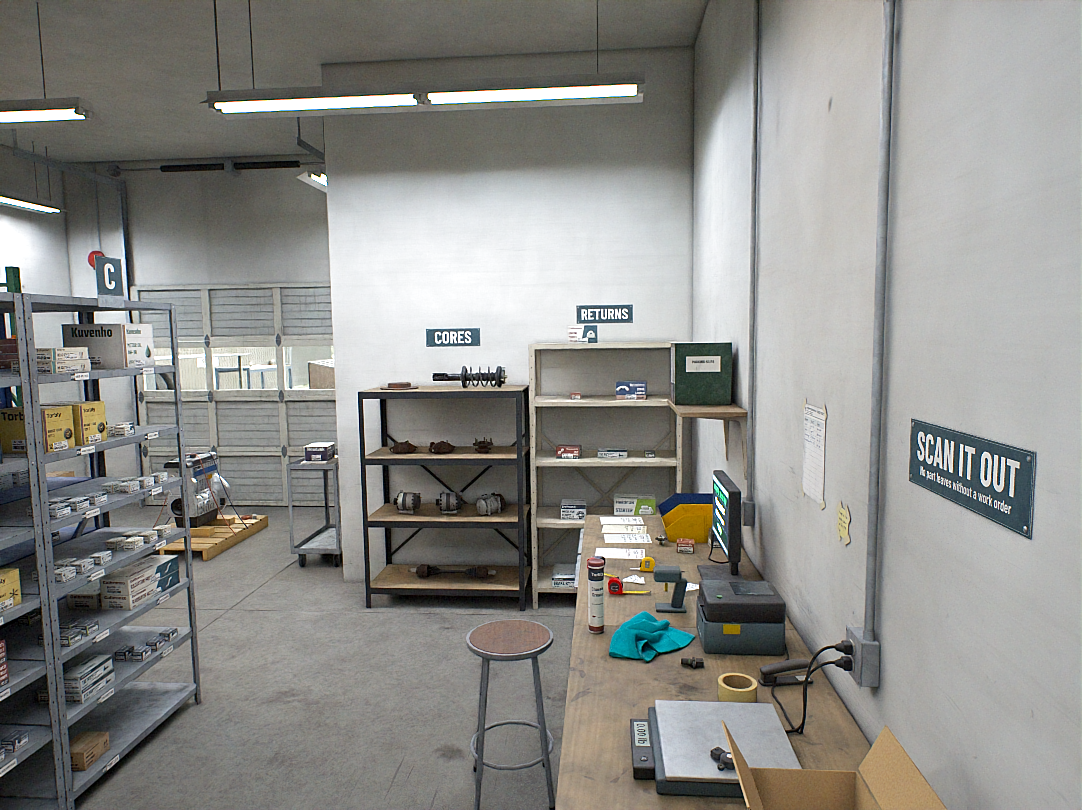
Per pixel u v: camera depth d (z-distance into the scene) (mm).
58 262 7725
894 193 1530
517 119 4992
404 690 3766
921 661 1413
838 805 1328
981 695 1188
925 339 1387
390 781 2998
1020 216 1068
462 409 5234
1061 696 979
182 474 3527
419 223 5123
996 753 1143
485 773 3043
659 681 1979
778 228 2546
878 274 1557
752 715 1708
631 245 5014
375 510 5369
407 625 4611
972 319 1209
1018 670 1081
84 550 3226
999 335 1127
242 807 2846
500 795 2897
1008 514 1101
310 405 7781
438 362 5214
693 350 3342
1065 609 969
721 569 2860
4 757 2509
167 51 4804
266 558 6056
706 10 4270
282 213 7628
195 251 7750
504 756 3164
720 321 3826
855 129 1764
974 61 1198
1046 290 1007
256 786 2978
